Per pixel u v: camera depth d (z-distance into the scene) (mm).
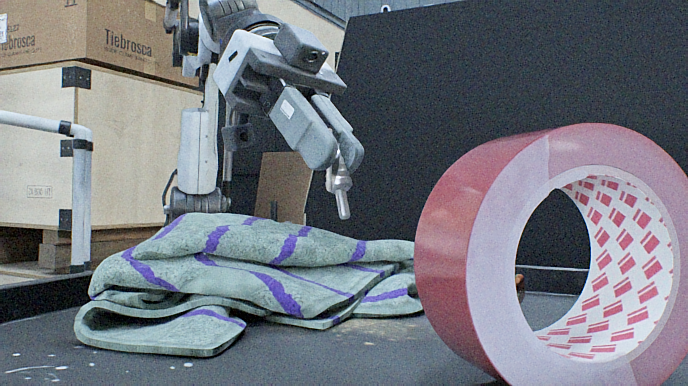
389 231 1706
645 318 242
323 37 6856
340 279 426
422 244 251
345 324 382
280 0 6030
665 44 1373
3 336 335
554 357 222
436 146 1640
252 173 2869
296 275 423
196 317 338
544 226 1498
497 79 1561
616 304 260
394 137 1702
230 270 367
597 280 278
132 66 1817
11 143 1745
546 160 221
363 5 7836
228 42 481
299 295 368
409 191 1678
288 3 6167
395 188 1699
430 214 251
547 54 1500
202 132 880
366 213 1743
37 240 2006
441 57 1637
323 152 407
